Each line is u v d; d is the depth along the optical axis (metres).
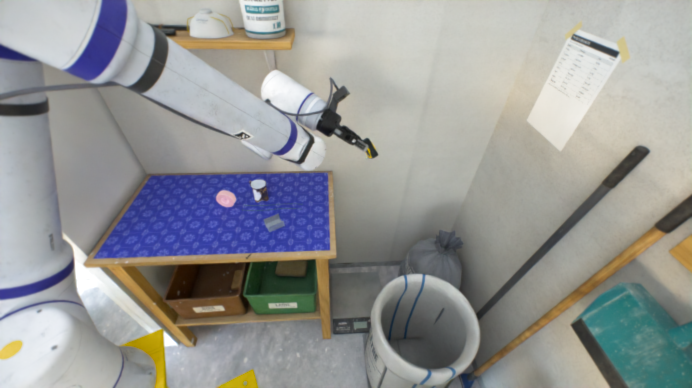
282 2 0.805
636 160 0.656
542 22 0.955
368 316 1.618
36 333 0.474
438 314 1.284
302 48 0.974
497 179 1.234
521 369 1.109
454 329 1.205
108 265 0.939
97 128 1.013
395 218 1.610
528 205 1.047
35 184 0.471
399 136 1.241
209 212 1.113
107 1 0.340
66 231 0.882
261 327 1.611
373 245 1.770
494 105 1.169
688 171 0.579
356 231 1.665
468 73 1.071
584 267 0.822
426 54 1.014
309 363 1.483
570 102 0.854
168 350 1.507
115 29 0.348
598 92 0.765
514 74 1.086
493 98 1.148
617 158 0.720
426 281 1.150
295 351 1.524
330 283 1.828
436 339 1.394
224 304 1.278
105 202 1.040
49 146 0.482
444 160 1.348
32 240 0.498
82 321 0.553
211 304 1.266
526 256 1.064
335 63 1.014
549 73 0.932
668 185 0.613
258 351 1.518
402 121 1.192
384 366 1.053
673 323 0.557
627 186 0.698
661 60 0.620
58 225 0.543
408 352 1.536
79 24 0.322
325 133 0.851
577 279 0.847
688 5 0.571
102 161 1.031
